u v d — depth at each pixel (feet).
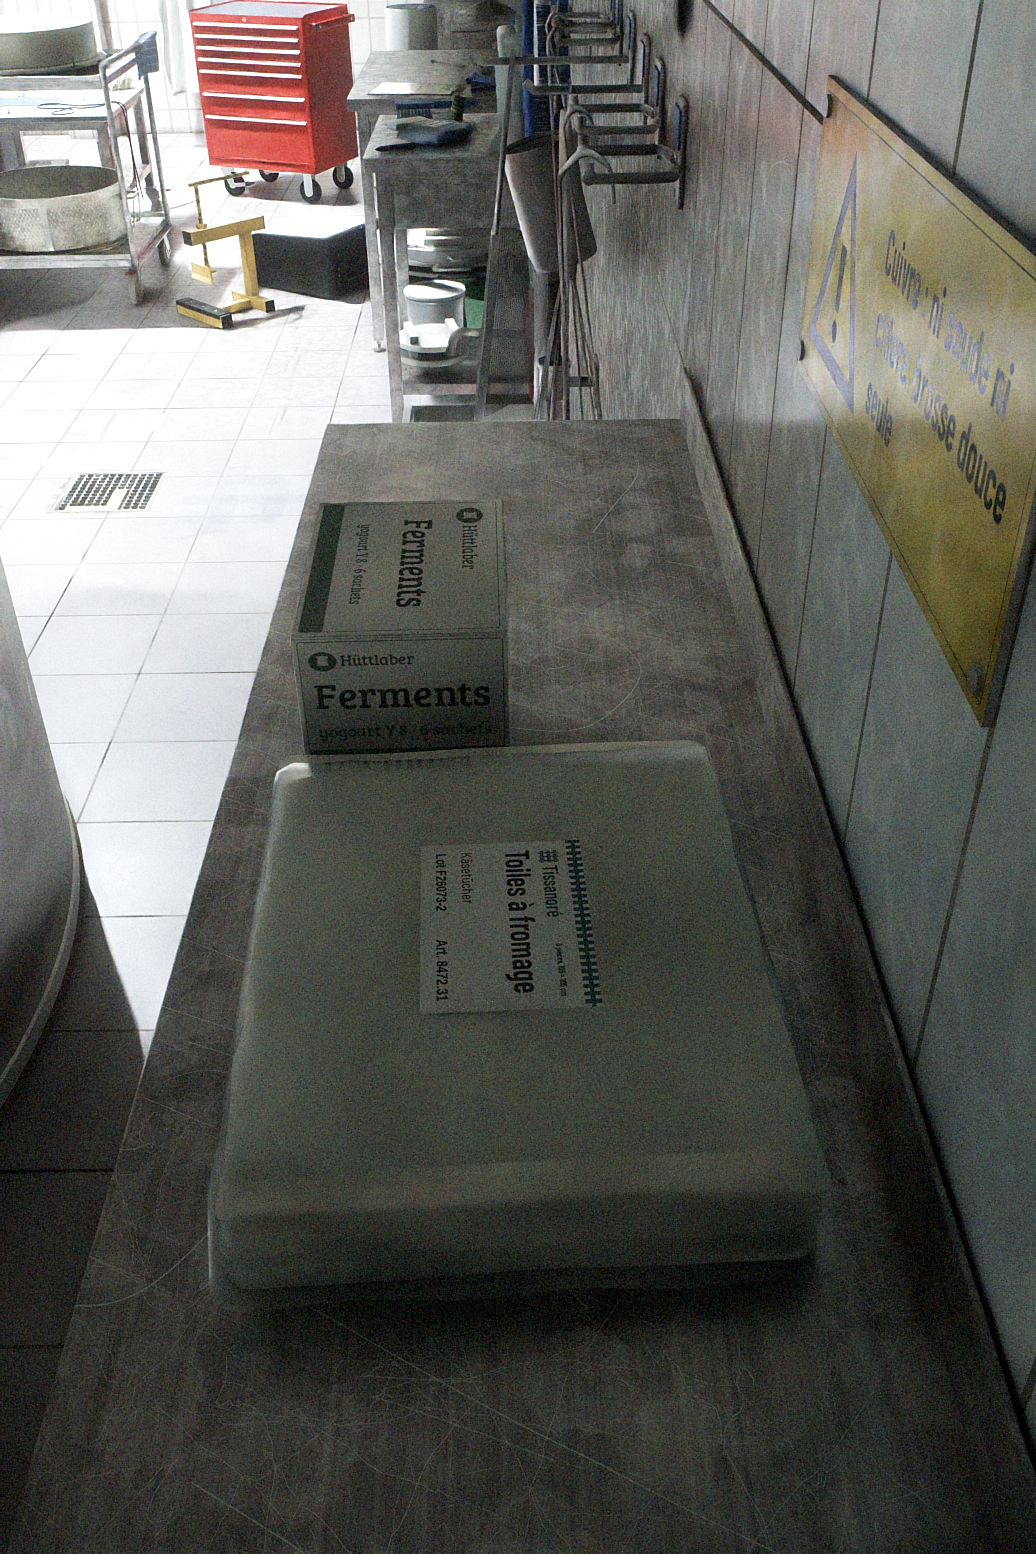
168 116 28.698
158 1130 1.632
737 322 2.651
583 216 6.038
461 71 16.990
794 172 2.098
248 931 1.916
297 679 2.140
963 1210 1.359
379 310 17.034
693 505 3.039
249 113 23.082
